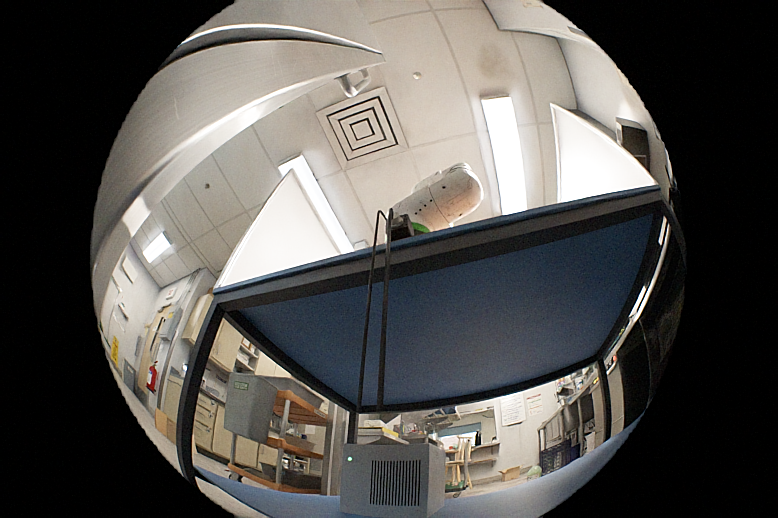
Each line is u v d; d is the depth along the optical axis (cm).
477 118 194.3
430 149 217.7
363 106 191.3
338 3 33.9
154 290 361.6
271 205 124.6
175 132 5.1
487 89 174.5
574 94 155.1
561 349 99.0
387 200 254.6
